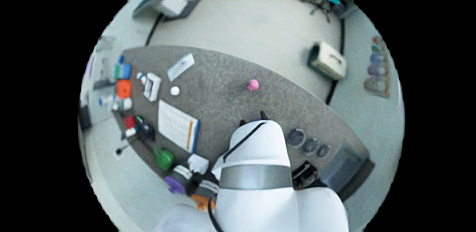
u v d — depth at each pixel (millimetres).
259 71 236
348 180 296
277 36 855
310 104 238
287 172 71
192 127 306
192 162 316
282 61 953
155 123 352
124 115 425
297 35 795
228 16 826
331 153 269
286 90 239
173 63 257
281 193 55
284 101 249
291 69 964
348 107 579
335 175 428
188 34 961
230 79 253
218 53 234
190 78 267
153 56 255
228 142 313
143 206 153
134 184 202
